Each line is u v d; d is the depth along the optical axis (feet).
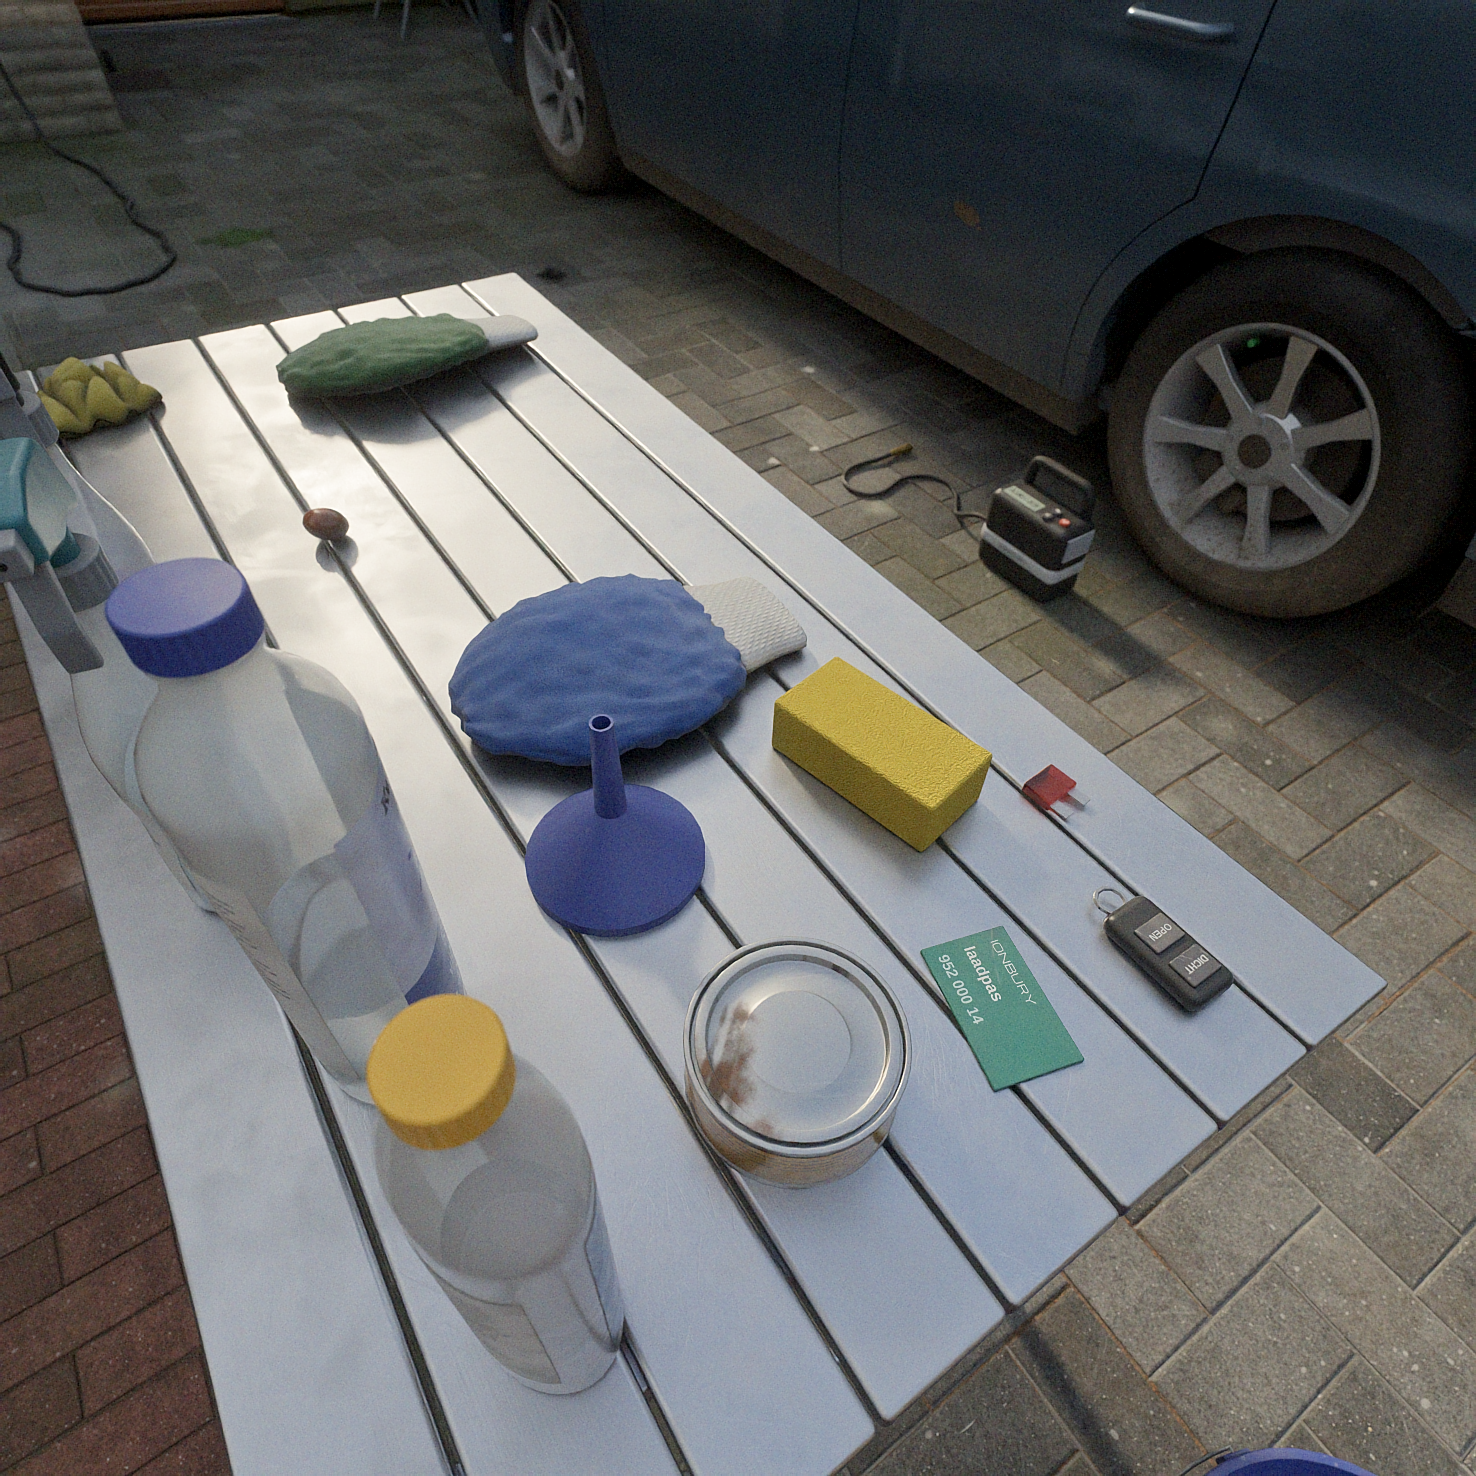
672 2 8.248
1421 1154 3.943
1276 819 5.113
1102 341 6.179
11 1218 3.647
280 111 12.932
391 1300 1.406
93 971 4.335
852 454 7.533
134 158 11.485
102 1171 3.761
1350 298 4.871
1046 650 5.993
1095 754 2.170
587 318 9.048
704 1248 1.454
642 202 11.155
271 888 1.491
